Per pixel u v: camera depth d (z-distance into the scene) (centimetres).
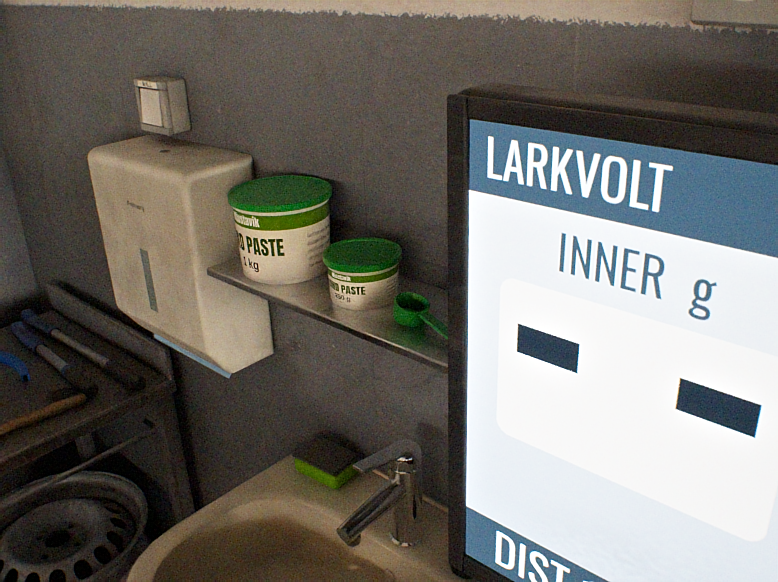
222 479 159.3
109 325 162.3
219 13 108.9
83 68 141.7
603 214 34.1
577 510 41.1
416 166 92.9
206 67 115.3
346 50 94.4
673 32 66.7
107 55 134.1
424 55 86.4
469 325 42.0
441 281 96.5
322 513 111.8
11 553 163.4
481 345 41.9
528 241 37.4
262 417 139.0
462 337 42.3
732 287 31.1
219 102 116.0
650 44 68.5
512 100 35.7
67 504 178.4
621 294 34.8
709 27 64.5
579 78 74.4
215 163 110.8
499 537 46.2
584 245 35.3
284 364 127.9
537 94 35.6
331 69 97.3
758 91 63.5
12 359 157.2
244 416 143.5
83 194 159.5
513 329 40.0
